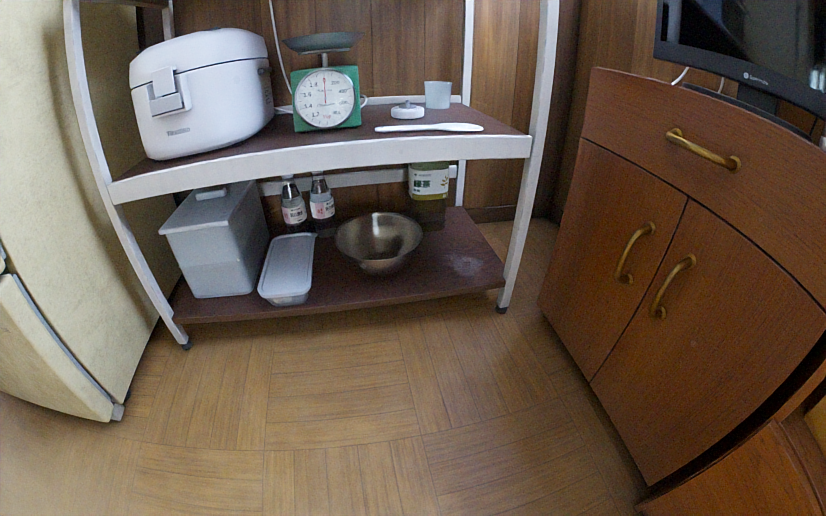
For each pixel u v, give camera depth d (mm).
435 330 773
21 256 259
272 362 677
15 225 246
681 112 299
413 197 881
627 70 703
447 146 520
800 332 143
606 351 505
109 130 519
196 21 639
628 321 450
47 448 310
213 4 627
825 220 114
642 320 416
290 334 754
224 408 559
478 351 713
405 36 805
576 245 589
